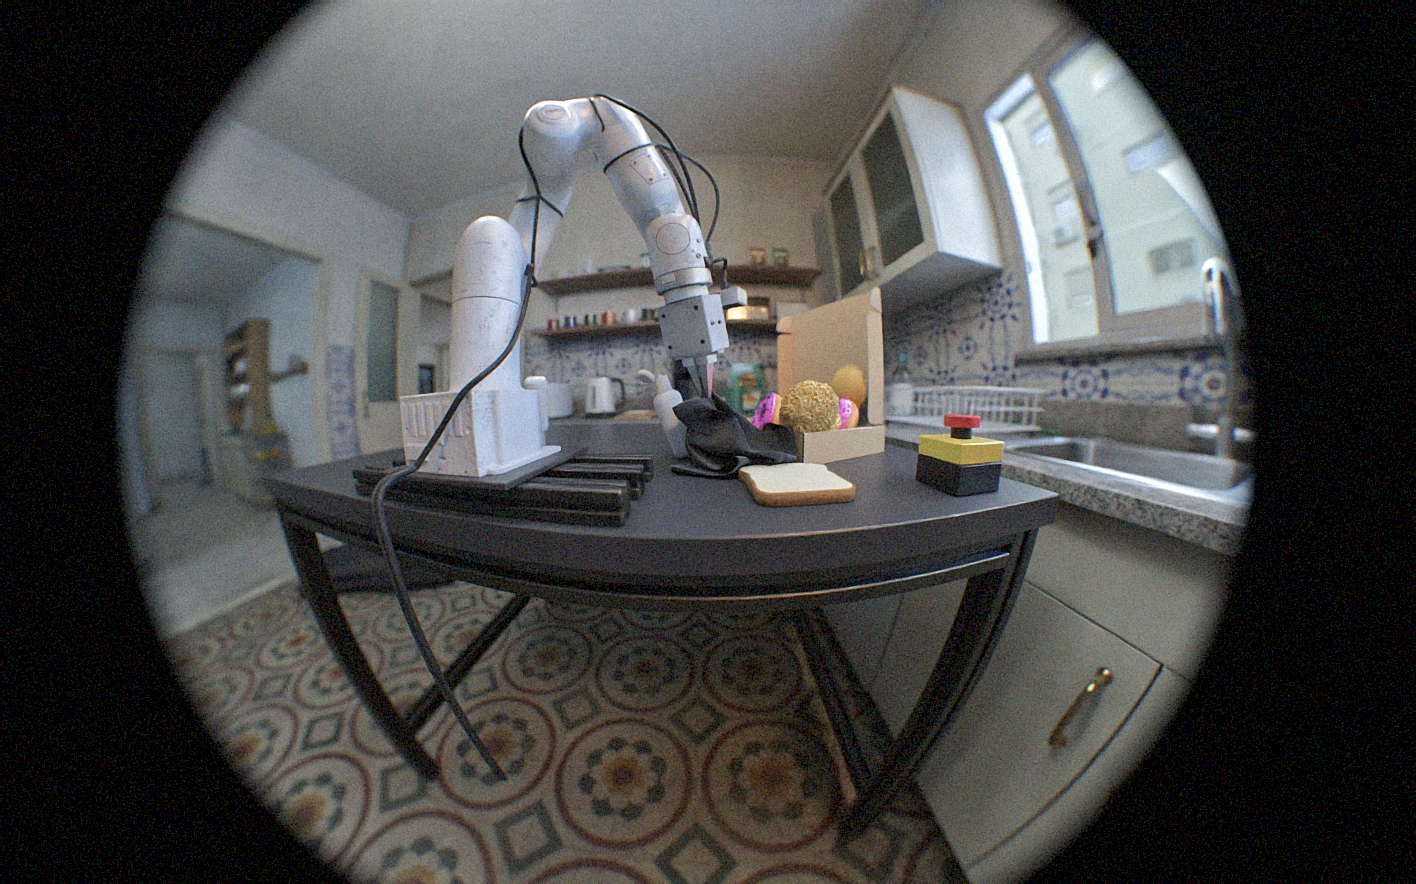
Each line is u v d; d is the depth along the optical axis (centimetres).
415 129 91.7
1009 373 67.8
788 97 105.3
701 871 26.2
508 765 45.9
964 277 76.2
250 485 138.7
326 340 119.2
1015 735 18.8
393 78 58.8
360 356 140.2
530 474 23.8
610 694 76.3
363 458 42.7
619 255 170.6
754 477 29.8
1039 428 48.6
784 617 114.0
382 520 15.7
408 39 45.5
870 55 70.4
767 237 165.3
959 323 88.4
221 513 117.2
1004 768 17.6
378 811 22.4
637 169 29.0
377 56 45.6
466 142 114.6
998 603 20.1
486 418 22.6
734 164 159.8
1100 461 33.8
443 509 22.4
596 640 102.2
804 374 63.2
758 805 40.1
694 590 22.5
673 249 32.6
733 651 96.8
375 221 137.1
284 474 26.7
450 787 35.2
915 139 59.4
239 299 150.4
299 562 26.8
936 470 24.9
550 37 66.5
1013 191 51.5
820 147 140.5
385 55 47.1
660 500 27.5
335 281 118.3
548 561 20.8
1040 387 56.4
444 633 90.0
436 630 90.3
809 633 80.1
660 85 101.3
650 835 33.9
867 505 23.1
